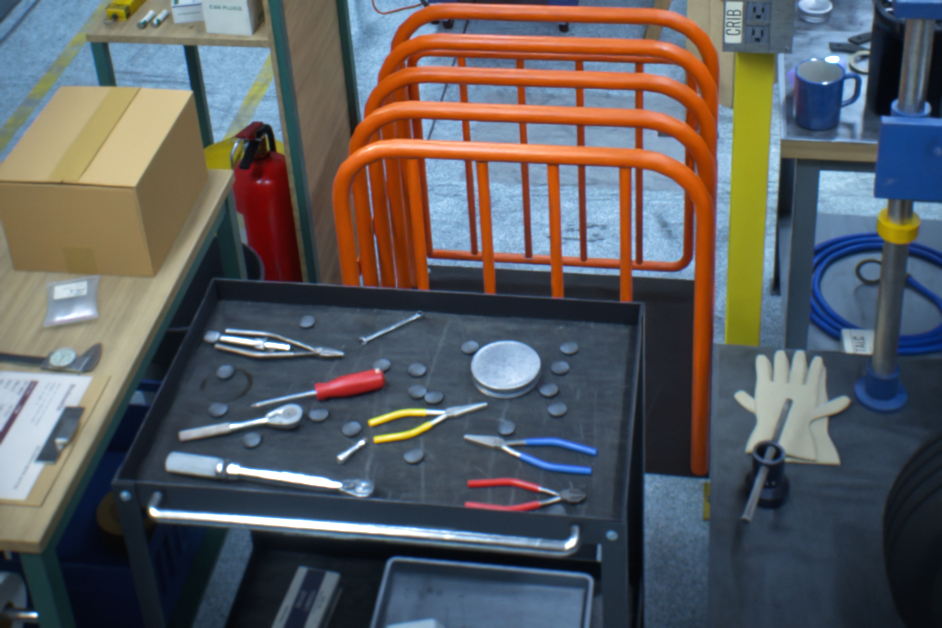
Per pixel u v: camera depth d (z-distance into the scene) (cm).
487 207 265.9
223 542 255.9
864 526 221.4
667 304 334.1
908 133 213.0
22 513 182.8
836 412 240.3
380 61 435.6
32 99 426.8
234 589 273.2
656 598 266.7
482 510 182.0
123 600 232.3
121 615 234.2
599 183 376.8
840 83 245.4
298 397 204.0
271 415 200.7
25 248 221.7
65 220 217.7
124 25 281.3
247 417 203.2
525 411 201.4
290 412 200.7
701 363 275.9
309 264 299.9
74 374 203.3
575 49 289.9
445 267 349.5
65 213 217.0
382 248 306.4
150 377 281.9
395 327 216.6
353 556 250.0
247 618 240.7
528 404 202.5
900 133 213.2
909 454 233.1
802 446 233.8
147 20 280.6
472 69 282.4
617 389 204.1
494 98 414.6
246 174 301.1
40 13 472.6
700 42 299.4
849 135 247.6
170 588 241.5
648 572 271.6
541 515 180.9
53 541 185.0
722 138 391.6
